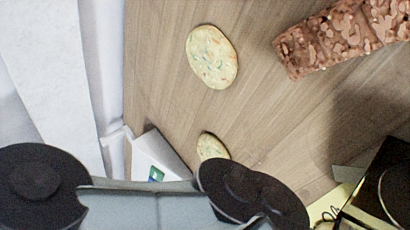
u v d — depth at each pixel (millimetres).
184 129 363
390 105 139
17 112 358
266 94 216
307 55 150
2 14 206
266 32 187
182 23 257
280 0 165
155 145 419
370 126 156
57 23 266
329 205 214
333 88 166
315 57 147
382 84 138
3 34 224
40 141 452
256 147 259
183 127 363
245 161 285
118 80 480
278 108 213
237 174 50
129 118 538
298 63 159
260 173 55
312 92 180
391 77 131
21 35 242
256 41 198
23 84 294
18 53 256
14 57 256
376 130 153
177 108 351
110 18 351
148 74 371
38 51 275
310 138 200
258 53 202
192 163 396
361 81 148
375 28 111
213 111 288
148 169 446
